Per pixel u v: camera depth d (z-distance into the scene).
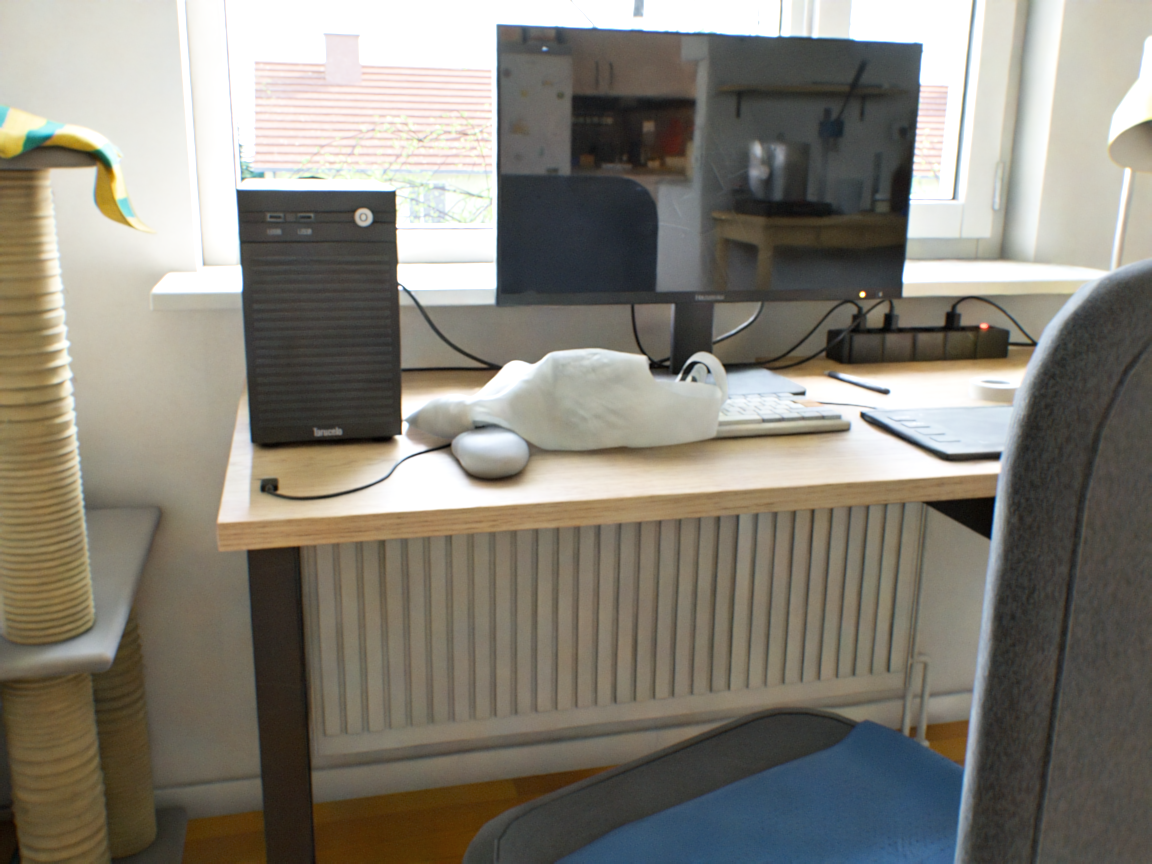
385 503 0.929
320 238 1.048
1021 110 1.871
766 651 1.805
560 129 1.262
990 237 1.930
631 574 1.701
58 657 1.100
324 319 1.067
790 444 1.140
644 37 1.261
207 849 1.639
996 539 0.474
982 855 0.500
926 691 1.931
